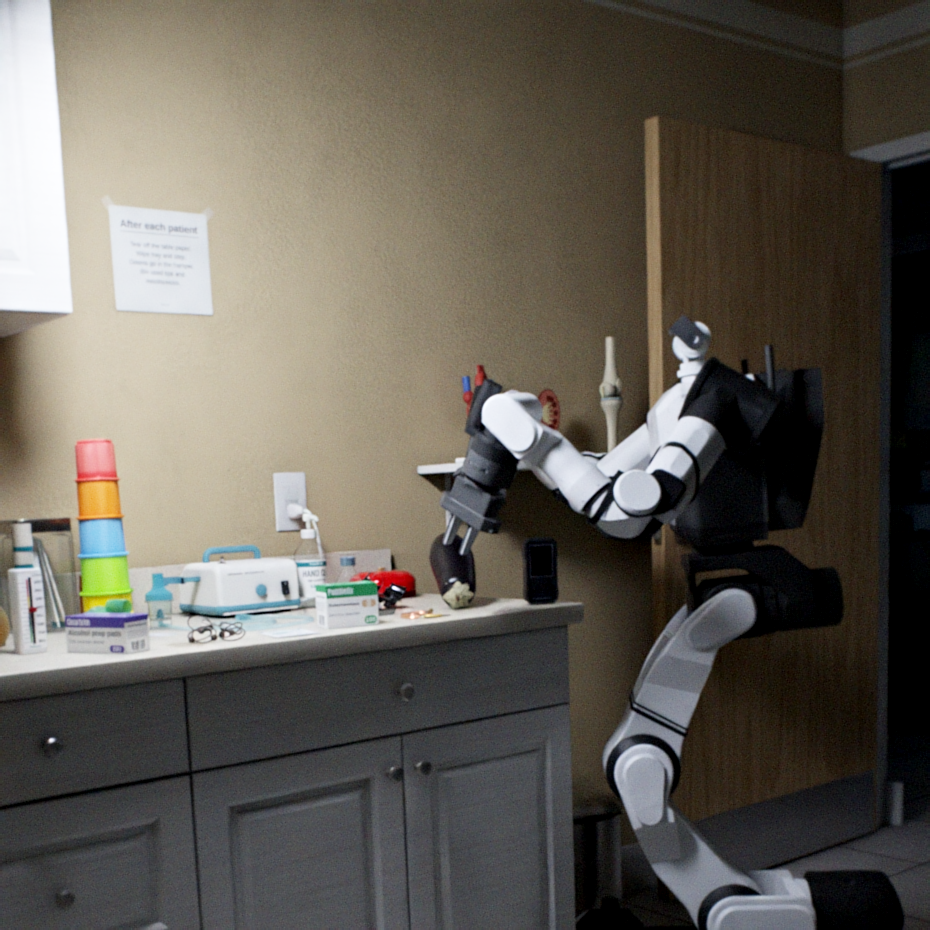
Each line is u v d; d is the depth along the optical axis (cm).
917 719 587.9
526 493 323.6
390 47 287.9
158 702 198.8
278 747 212.8
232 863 209.9
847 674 389.8
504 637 241.1
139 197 254.9
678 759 248.0
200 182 262.6
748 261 345.9
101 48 247.7
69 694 189.9
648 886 361.8
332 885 221.8
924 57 366.4
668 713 247.9
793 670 373.0
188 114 259.7
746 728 361.8
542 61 315.2
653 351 330.1
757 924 246.9
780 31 368.1
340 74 280.6
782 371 234.2
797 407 251.3
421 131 294.9
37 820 188.5
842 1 384.2
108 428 254.9
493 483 220.0
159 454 262.0
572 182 324.4
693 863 251.5
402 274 295.0
